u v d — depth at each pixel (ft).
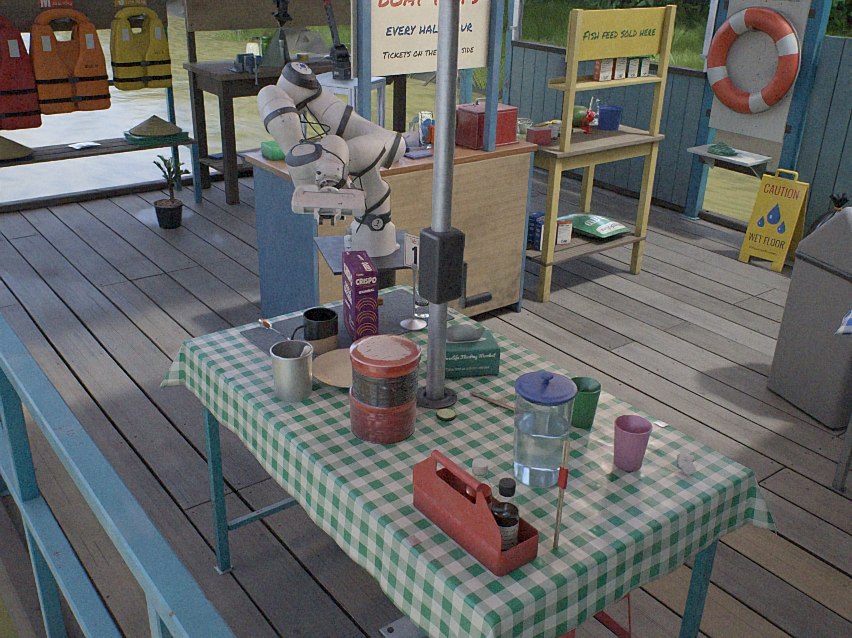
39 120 16.844
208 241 16.623
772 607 7.960
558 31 44.657
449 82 5.441
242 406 6.477
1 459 6.743
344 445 5.854
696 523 5.414
